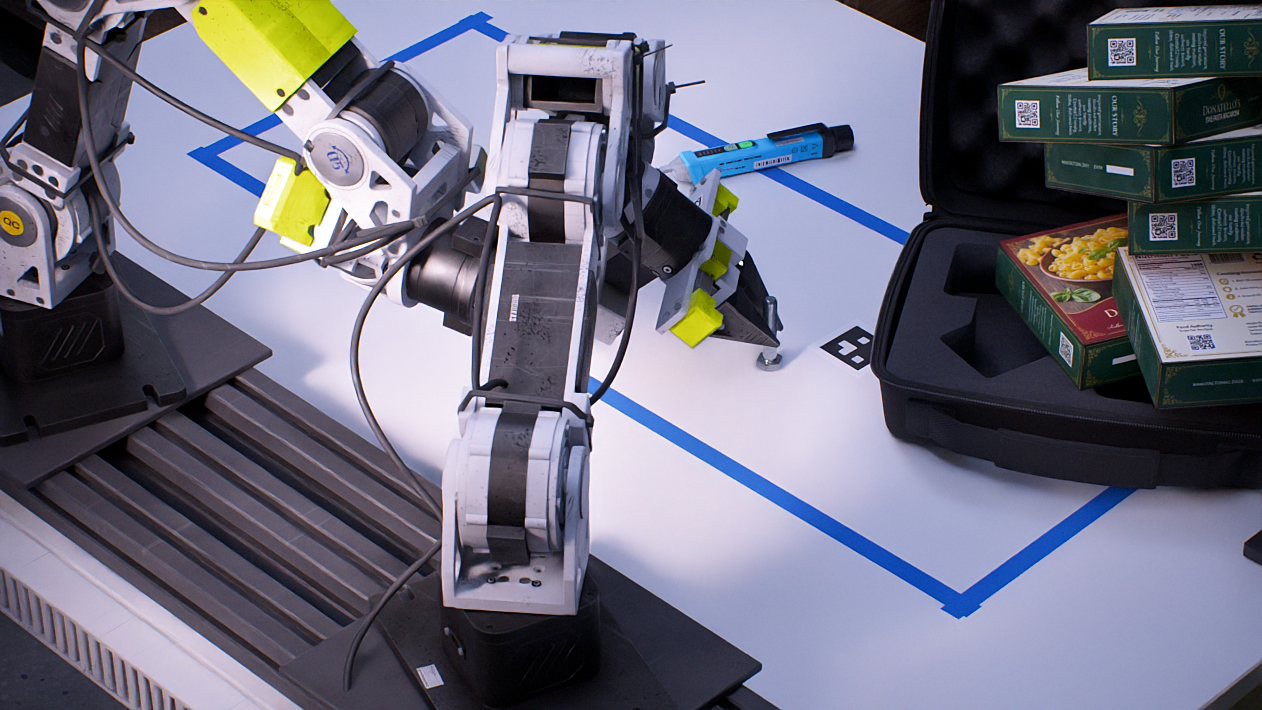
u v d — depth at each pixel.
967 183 2.351
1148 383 2.099
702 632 1.982
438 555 2.066
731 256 2.239
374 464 2.126
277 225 1.994
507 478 1.851
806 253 2.394
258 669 2.013
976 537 2.129
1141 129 2.091
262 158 2.499
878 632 2.053
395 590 1.957
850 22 2.664
